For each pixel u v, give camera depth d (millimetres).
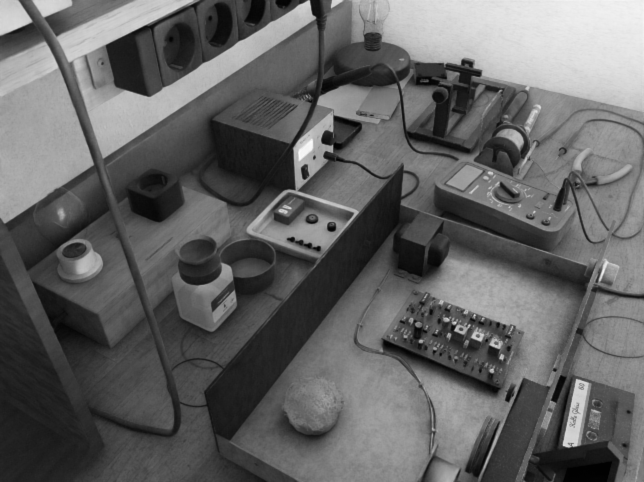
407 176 1005
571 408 662
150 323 516
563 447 628
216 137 982
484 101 1189
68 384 555
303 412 621
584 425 646
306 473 604
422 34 1312
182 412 676
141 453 639
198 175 1004
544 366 697
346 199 961
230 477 618
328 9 681
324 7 673
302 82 1255
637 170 1009
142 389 699
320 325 748
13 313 508
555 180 991
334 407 629
